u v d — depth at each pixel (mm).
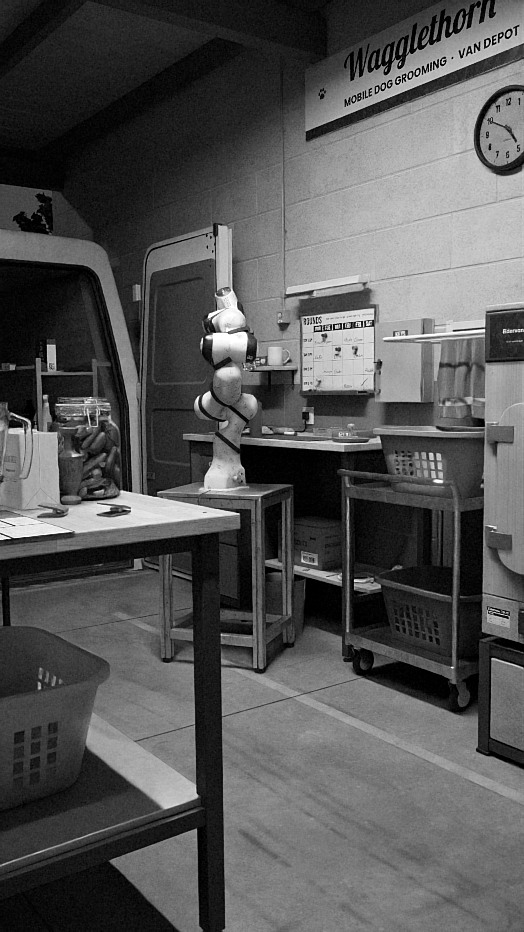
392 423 3779
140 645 3650
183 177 5068
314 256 4138
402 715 2832
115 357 5218
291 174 4240
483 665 2502
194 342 4636
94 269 5249
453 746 2582
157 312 4932
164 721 2804
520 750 2424
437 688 3083
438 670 2839
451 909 1773
